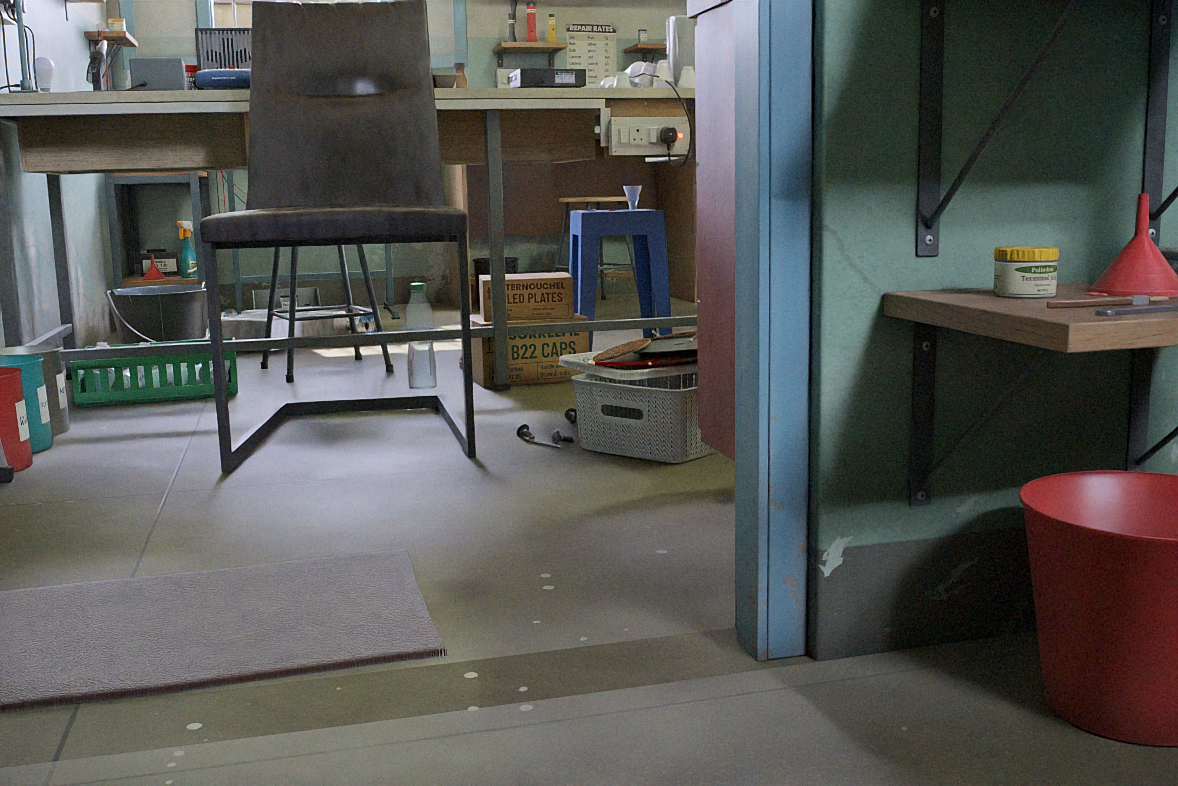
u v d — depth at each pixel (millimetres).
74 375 2802
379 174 2452
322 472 2113
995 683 1161
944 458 1162
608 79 3139
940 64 1140
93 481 2081
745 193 1174
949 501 1235
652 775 998
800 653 1243
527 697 1158
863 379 1183
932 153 1154
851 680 1179
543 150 3092
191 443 2386
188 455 2275
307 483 2035
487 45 5126
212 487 2021
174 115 2839
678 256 5132
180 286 3609
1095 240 1226
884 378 1189
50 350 2470
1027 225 1202
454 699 1157
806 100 1135
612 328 2982
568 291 3002
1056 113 1188
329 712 1133
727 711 1117
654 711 1121
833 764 1008
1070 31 1176
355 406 2675
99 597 1450
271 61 2464
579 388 2226
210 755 1048
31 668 1235
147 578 1516
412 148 2474
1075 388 1252
